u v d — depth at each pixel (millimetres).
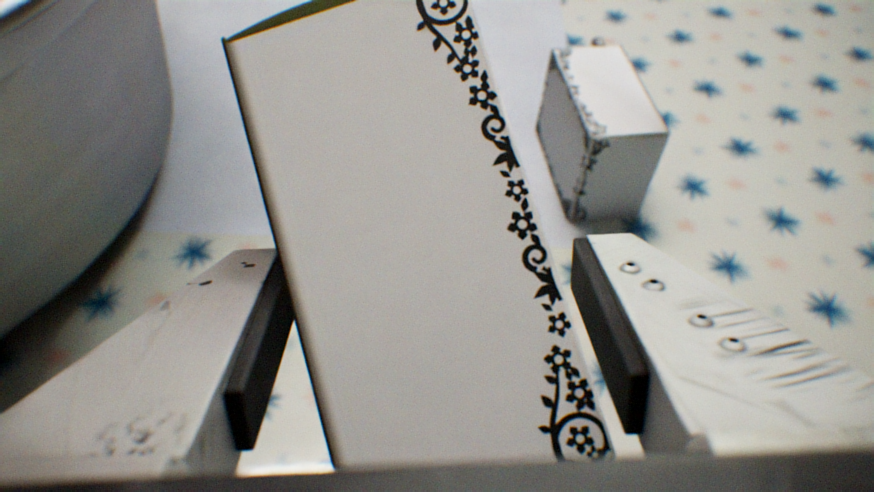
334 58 88
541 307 82
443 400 81
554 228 314
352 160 86
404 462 81
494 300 82
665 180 336
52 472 58
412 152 85
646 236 312
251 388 76
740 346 73
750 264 303
